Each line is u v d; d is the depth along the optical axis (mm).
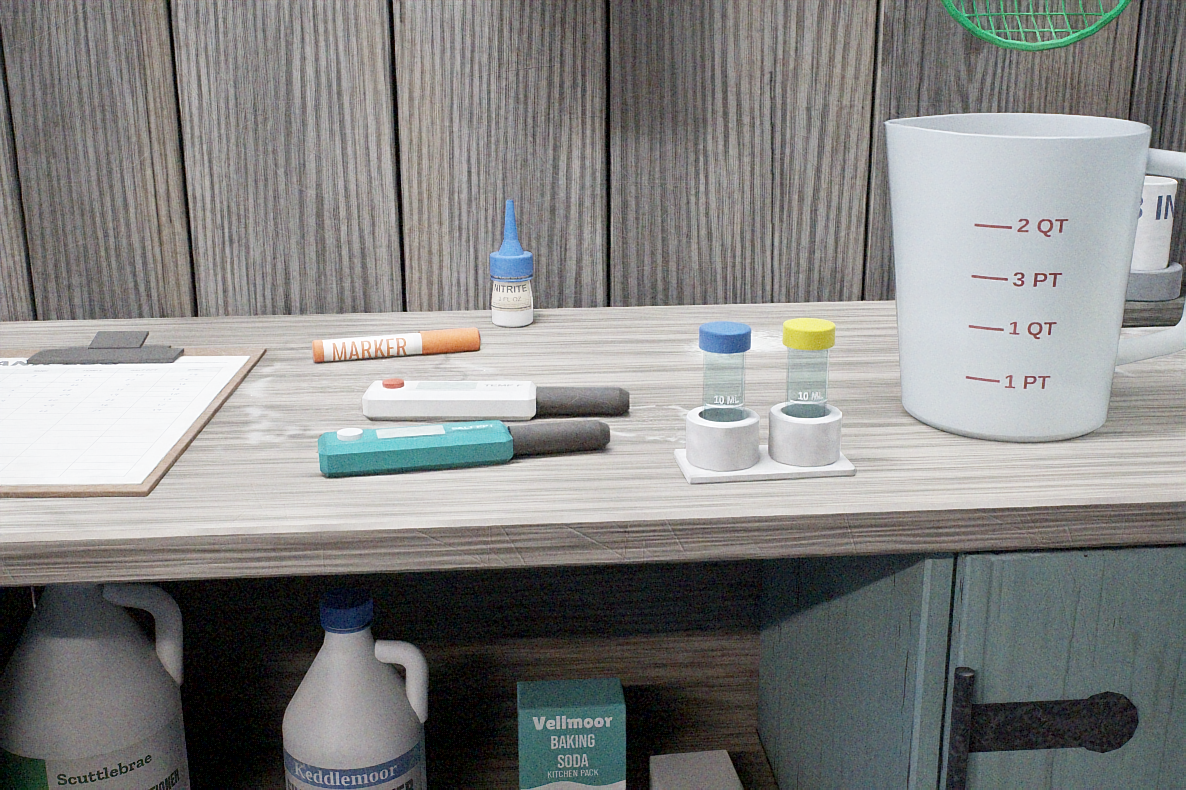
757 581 1317
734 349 792
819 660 1090
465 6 1175
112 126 1182
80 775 1054
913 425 907
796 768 1186
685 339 1125
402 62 1184
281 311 1238
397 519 756
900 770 879
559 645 1320
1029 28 1216
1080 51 1225
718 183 1235
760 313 1209
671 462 841
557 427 850
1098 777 844
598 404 921
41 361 1043
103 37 1161
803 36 1204
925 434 889
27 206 1196
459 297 1247
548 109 1205
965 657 813
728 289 1264
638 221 1240
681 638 1328
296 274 1229
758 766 1289
